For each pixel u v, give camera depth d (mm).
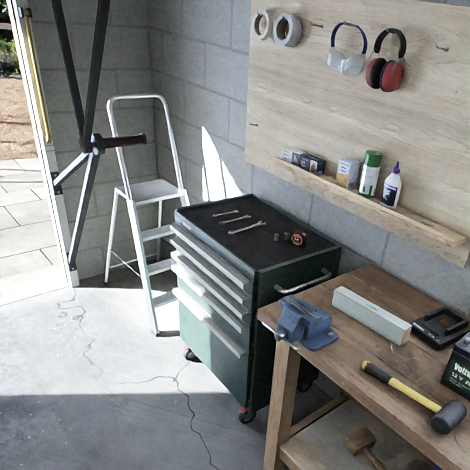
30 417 2195
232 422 2301
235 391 2204
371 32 1617
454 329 1544
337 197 1982
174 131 2858
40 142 2600
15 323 2745
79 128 1980
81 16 2453
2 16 9808
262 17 1980
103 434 2160
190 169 2858
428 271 1778
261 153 2268
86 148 2002
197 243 2009
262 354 2017
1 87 7590
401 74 1551
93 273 3233
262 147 2248
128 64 2727
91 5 2459
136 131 2954
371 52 1641
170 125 2596
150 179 3181
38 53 2404
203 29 2337
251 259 1852
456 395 1350
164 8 2532
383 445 2001
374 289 1797
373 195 1781
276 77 2029
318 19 1766
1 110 6465
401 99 1611
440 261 1725
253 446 2195
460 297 1709
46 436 2117
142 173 3119
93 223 3055
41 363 2496
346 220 2014
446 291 1746
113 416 2253
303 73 1906
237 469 2081
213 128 2540
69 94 2592
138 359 2602
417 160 1639
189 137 2751
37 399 2289
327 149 1939
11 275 3155
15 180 4494
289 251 1944
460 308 1724
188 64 2527
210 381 2520
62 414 2230
